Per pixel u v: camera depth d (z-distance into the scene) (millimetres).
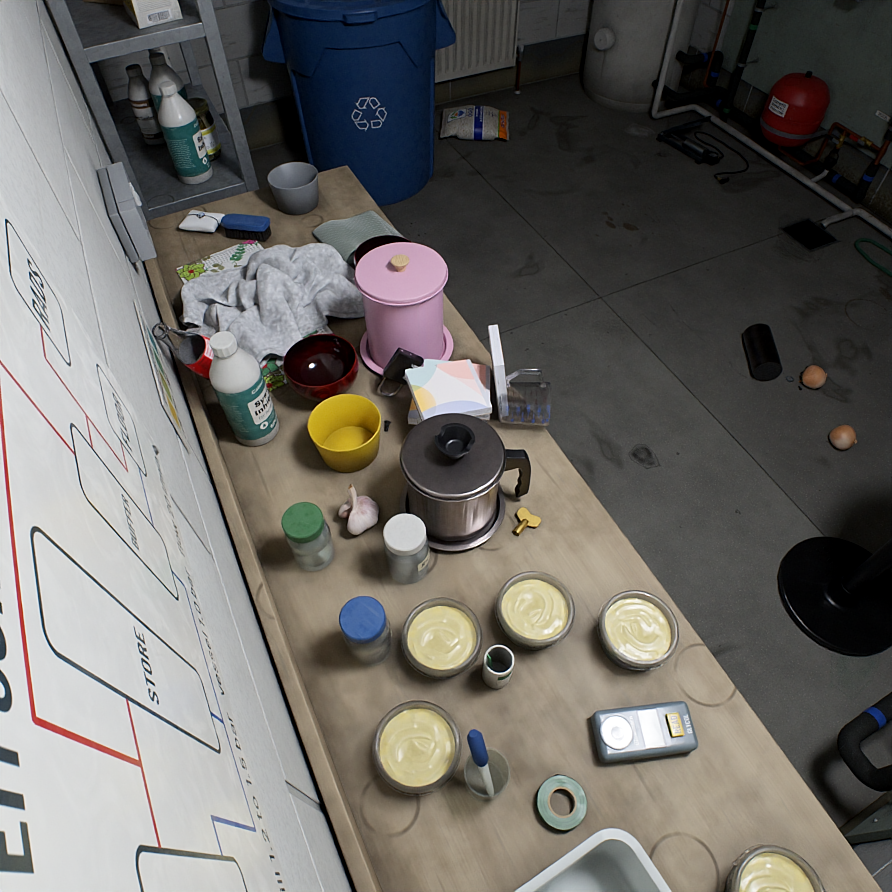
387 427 1004
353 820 661
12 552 188
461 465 800
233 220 1281
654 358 2334
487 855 665
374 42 2307
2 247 298
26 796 143
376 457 977
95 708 202
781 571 1791
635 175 3072
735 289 2565
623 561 870
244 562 796
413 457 806
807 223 2841
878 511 1940
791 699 1609
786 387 2247
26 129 488
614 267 2647
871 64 2622
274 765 484
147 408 580
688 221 2844
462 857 664
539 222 2838
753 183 3037
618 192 2982
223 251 1280
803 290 2563
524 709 756
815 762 1517
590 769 715
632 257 2687
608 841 601
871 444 2095
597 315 2472
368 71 2402
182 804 243
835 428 2065
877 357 2336
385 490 941
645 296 2538
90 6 1299
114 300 634
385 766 684
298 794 552
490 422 1016
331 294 1159
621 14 3087
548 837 674
